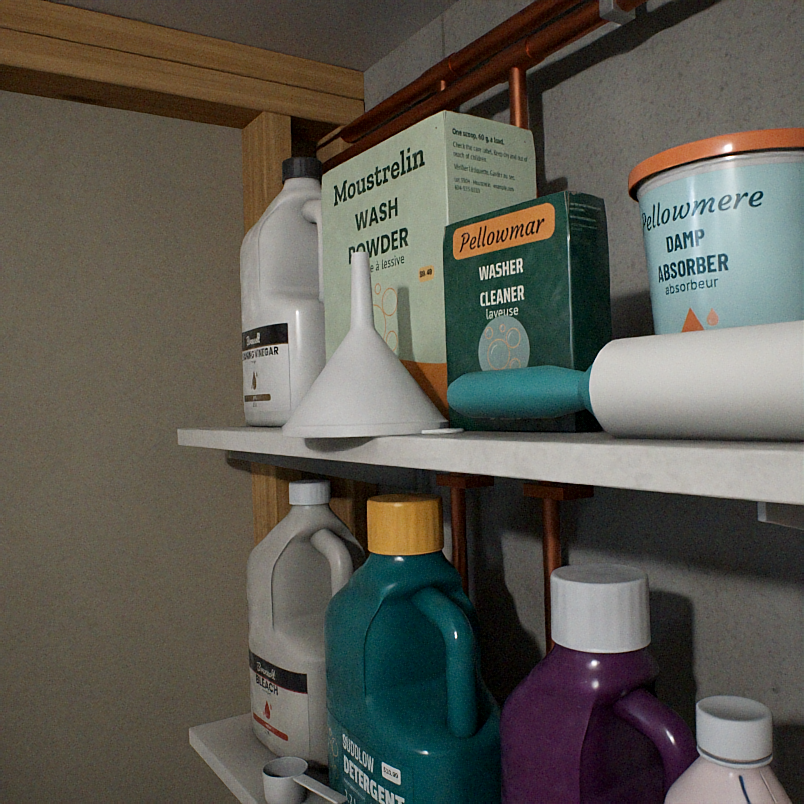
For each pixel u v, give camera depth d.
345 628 0.623
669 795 0.373
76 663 0.870
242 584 0.981
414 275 0.592
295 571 0.769
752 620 0.560
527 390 0.399
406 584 0.599
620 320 0.658
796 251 0.352
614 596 0.463
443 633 0.569
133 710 0.903
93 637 0.881
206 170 0.965
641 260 0.637
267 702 0.766
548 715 0.483
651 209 0.393
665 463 0.297
